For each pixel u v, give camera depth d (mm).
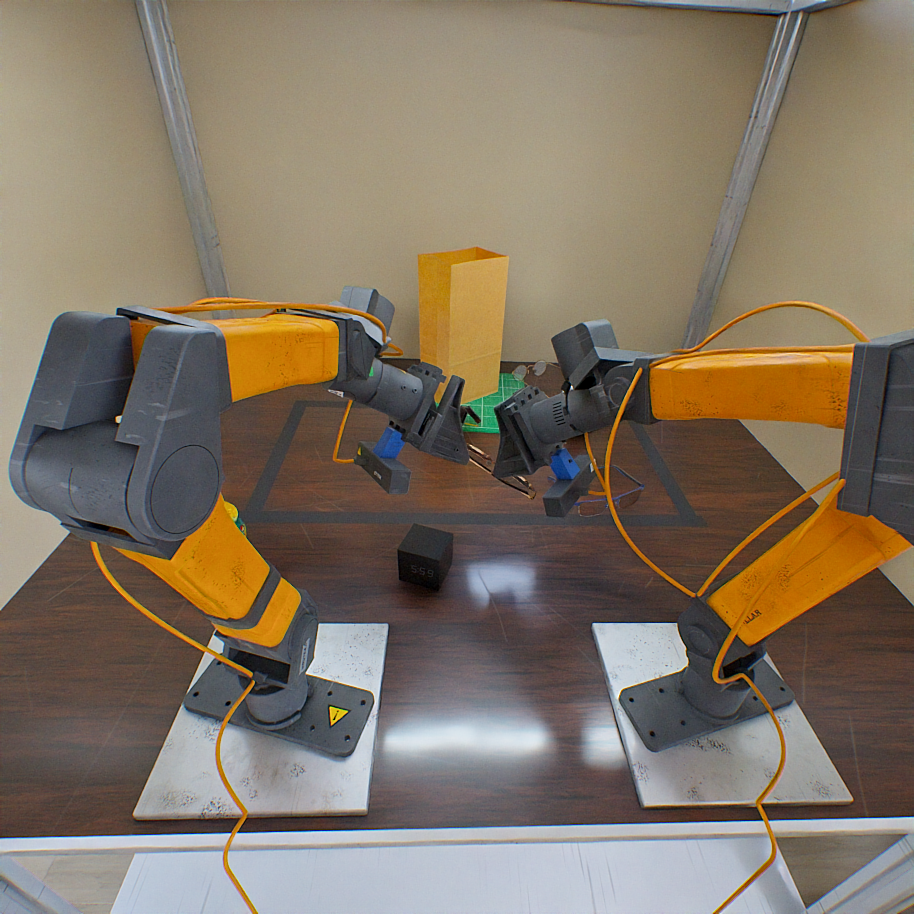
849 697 615
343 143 1102
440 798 506
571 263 1262
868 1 838
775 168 1068
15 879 630
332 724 540
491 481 945
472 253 1123
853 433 343
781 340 1040
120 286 903
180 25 983
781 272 1043
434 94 1058
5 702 566
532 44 1017
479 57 1026
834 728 583
